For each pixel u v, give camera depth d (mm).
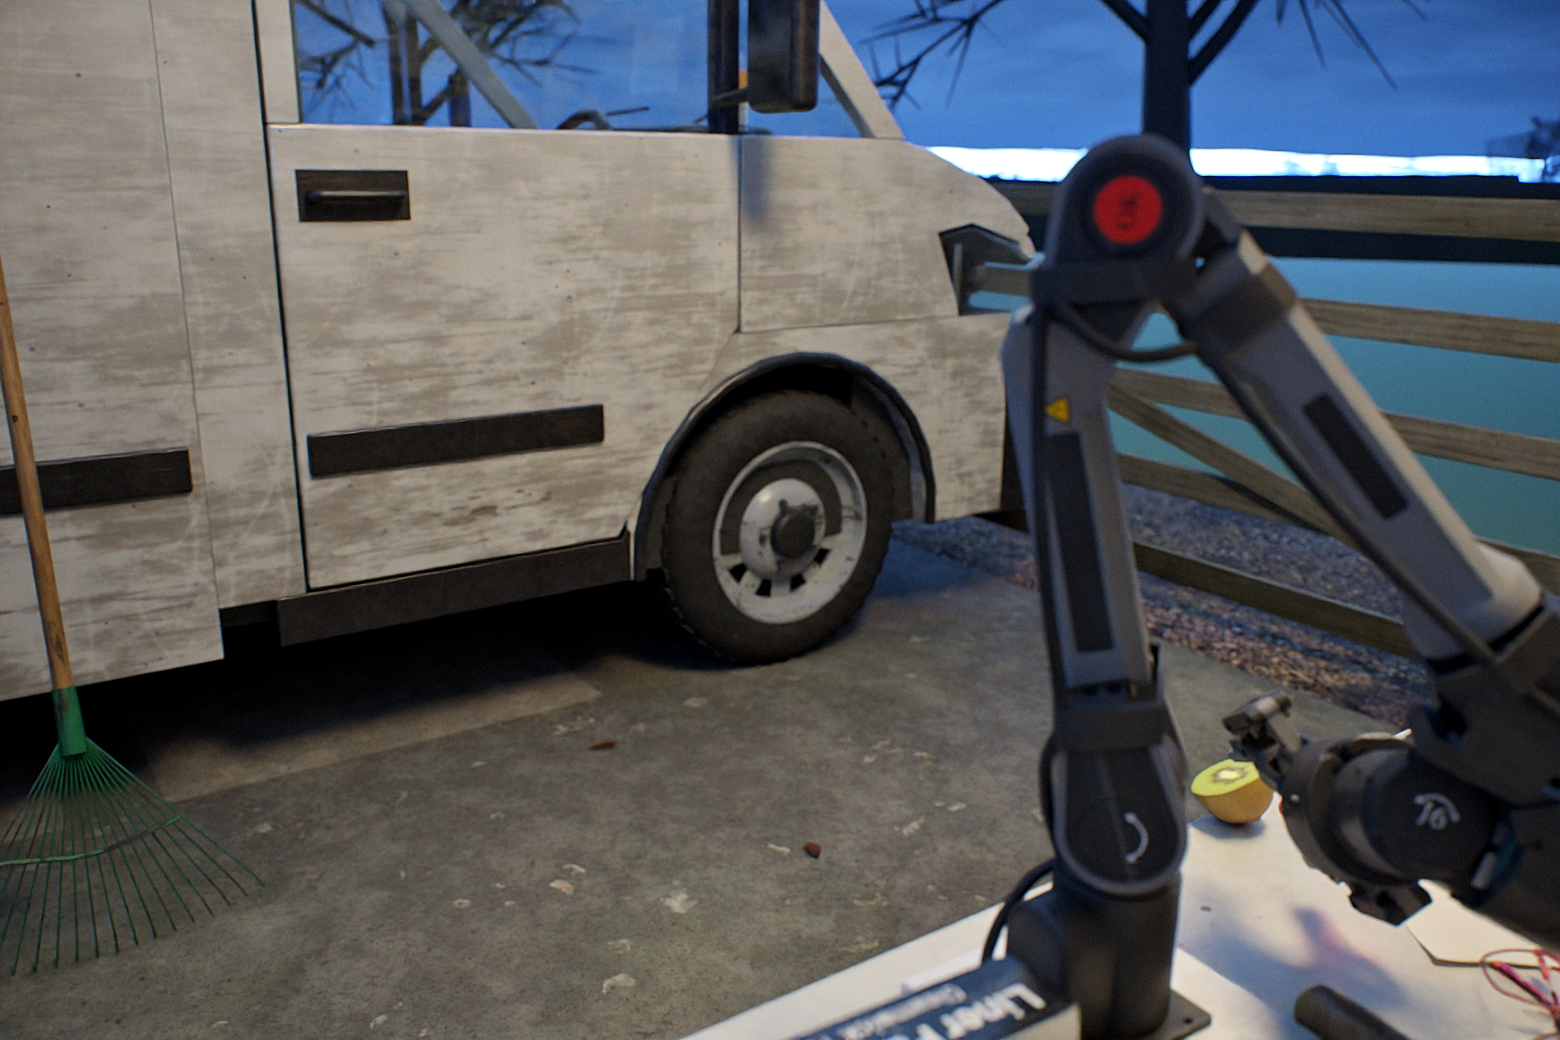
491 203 2417
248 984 1892
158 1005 1842
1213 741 2733
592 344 2605
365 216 2287
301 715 2808
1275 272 535
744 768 2587
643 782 2524
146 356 2142
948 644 3270
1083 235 533
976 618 3460
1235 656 3212
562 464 2629
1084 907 622
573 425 2609
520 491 2587
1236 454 3212
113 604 2202
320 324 2289
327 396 2325
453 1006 1848
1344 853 632
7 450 2057
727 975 1927
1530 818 556
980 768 2599
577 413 2608
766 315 2837
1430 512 538
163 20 2044
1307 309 3017
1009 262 3375
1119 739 579
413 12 4112
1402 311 2827
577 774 2553
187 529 2243
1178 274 524
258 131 2162
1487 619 539
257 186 2180
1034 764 2619
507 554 2605
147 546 2212
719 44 2627
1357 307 2913
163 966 1931
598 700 2905
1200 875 829
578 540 2691
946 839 2323
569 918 2067
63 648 1894
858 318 2986
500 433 2522
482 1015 1830
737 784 2520
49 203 2013
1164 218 521
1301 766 665
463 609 2580
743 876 2195
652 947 1993
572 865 2223
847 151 2860
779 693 2955
